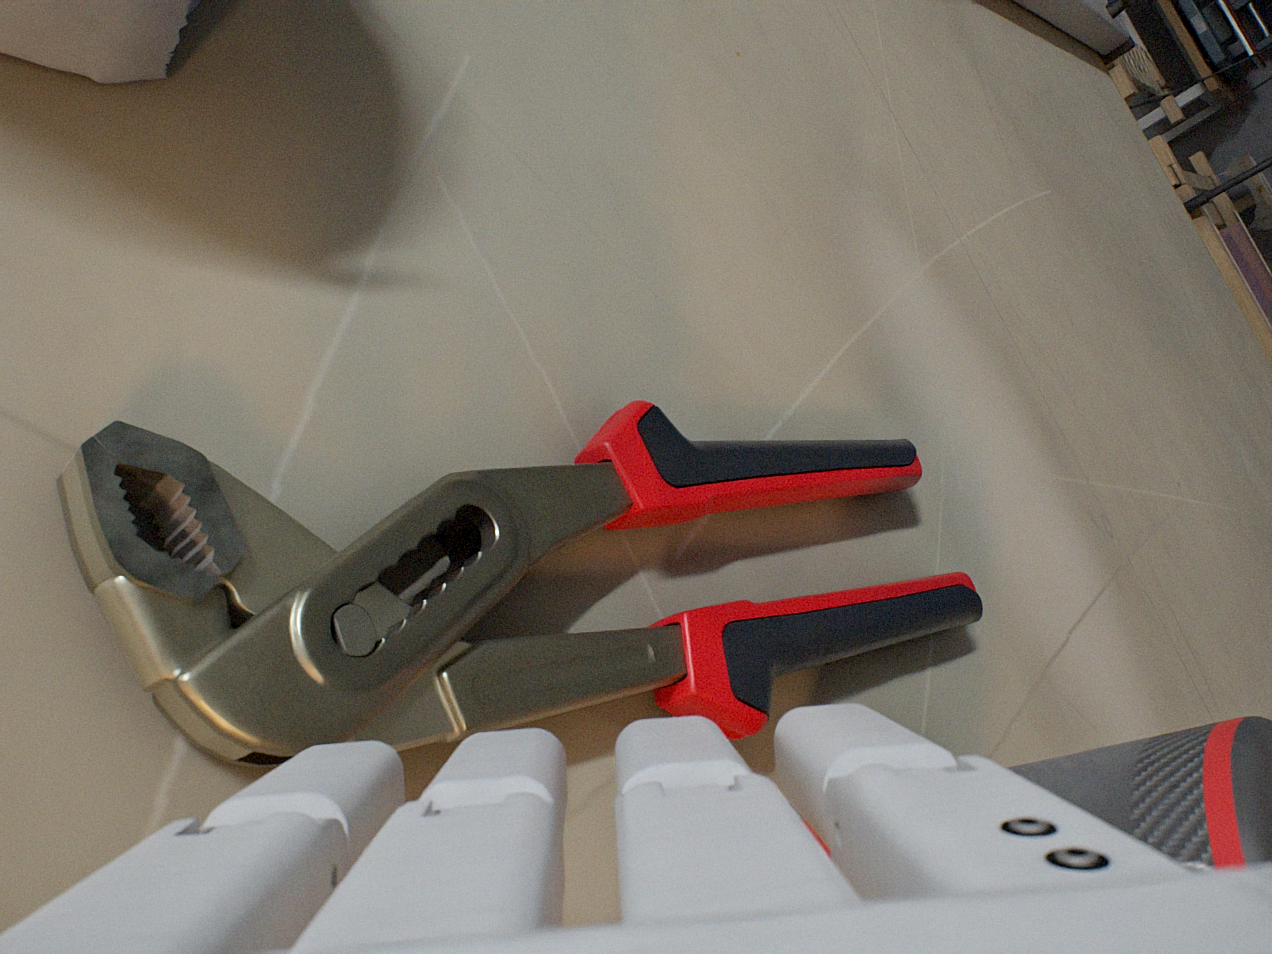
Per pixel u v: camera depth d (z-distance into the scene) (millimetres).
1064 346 520
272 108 196
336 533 167
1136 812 158
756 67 381
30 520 134
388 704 145
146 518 145
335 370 181
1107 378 555
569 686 171
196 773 136
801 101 399
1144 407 587
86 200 159
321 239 191
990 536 354
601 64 296
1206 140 3853
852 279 362
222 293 170
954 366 397
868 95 463
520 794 83
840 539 281
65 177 158
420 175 219
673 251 281
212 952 58
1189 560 521
